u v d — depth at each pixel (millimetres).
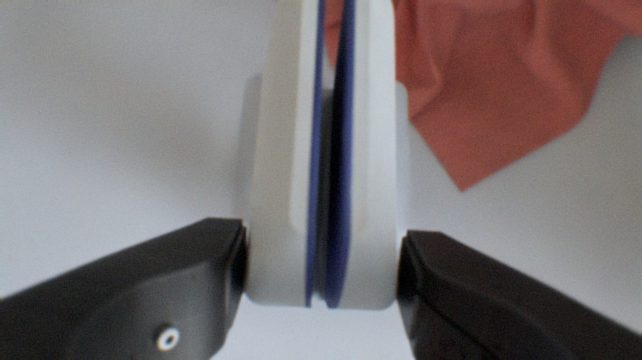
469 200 242
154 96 255
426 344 84
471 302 75
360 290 67
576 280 230
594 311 69
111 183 239
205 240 86
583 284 230
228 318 86
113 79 258
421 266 86
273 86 70
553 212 241
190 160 244
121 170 241
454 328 78
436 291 80
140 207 236
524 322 67
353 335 219
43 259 226
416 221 237
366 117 62
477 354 76
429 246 91
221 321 85
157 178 241
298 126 61
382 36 69
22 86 255
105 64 260
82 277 68
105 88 256
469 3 233
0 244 228
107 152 244
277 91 68
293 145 60
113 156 244
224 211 236
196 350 80
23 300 61
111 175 240
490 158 248
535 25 246
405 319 92
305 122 61
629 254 235
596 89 264
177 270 73
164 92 256
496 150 250
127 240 230
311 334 219
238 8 274
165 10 273
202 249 82
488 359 74
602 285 230
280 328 219
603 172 249
